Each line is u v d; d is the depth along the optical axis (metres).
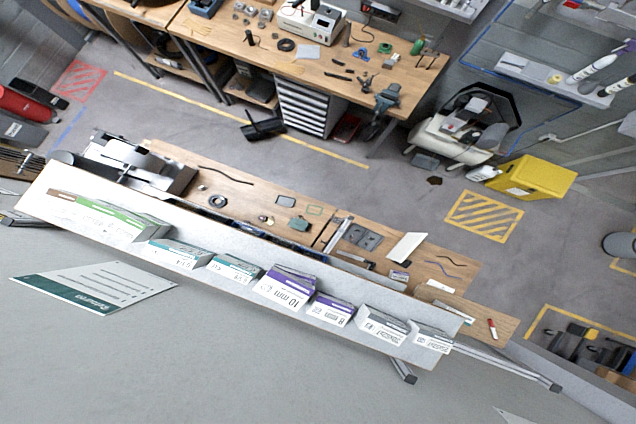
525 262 2.231
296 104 1.742
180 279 0.596
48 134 2.288
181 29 1.403
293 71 1.385
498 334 0.926
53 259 0.462
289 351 0.457
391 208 2.255
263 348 0.433
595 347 2.140
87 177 0.592
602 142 1.597
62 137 2.286
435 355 0.571
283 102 1.823
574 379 0.889
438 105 1.834
